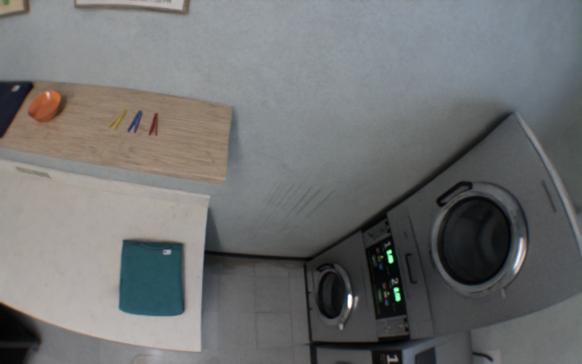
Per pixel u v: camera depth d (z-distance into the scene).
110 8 0.385
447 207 0.857
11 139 0.366
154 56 0.524
